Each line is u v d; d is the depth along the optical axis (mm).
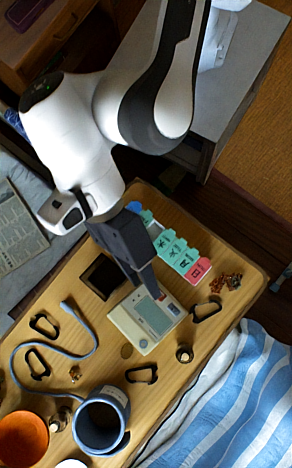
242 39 1323
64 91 557
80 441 913
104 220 663
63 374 1063
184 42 552
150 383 1040
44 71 1590
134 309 1006
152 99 535
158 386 1045
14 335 1081
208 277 1062
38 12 1290
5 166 1513
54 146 576
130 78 564
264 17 1325
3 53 1309
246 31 1324
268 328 1776
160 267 1073
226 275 1045
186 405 1388
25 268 1472
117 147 1897
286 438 1219
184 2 545
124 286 1074
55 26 1356
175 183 1845
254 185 1839
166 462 1362
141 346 985
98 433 999
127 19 1954
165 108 540
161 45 544
